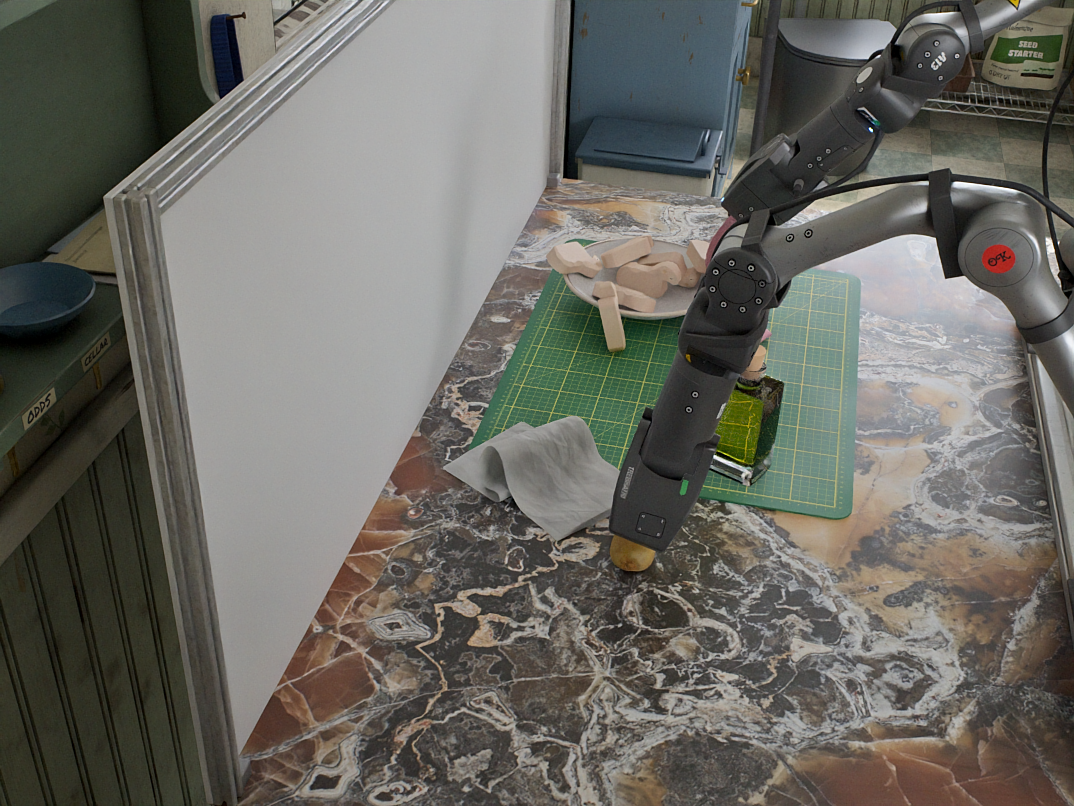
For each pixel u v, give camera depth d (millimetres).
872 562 1386
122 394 1259
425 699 1205
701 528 1425
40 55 1058
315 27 1064
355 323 1281
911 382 1688
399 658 1247
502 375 1673
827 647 1277
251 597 1114
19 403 919
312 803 1102
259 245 1017
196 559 940
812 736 1181
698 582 1351
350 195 1209
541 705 1202
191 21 1197
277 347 1086
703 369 1234
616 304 1701
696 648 1270
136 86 1215
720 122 3274
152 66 1232
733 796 1122
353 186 1214
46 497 1150
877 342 1771
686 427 1261
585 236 2014
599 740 1169
